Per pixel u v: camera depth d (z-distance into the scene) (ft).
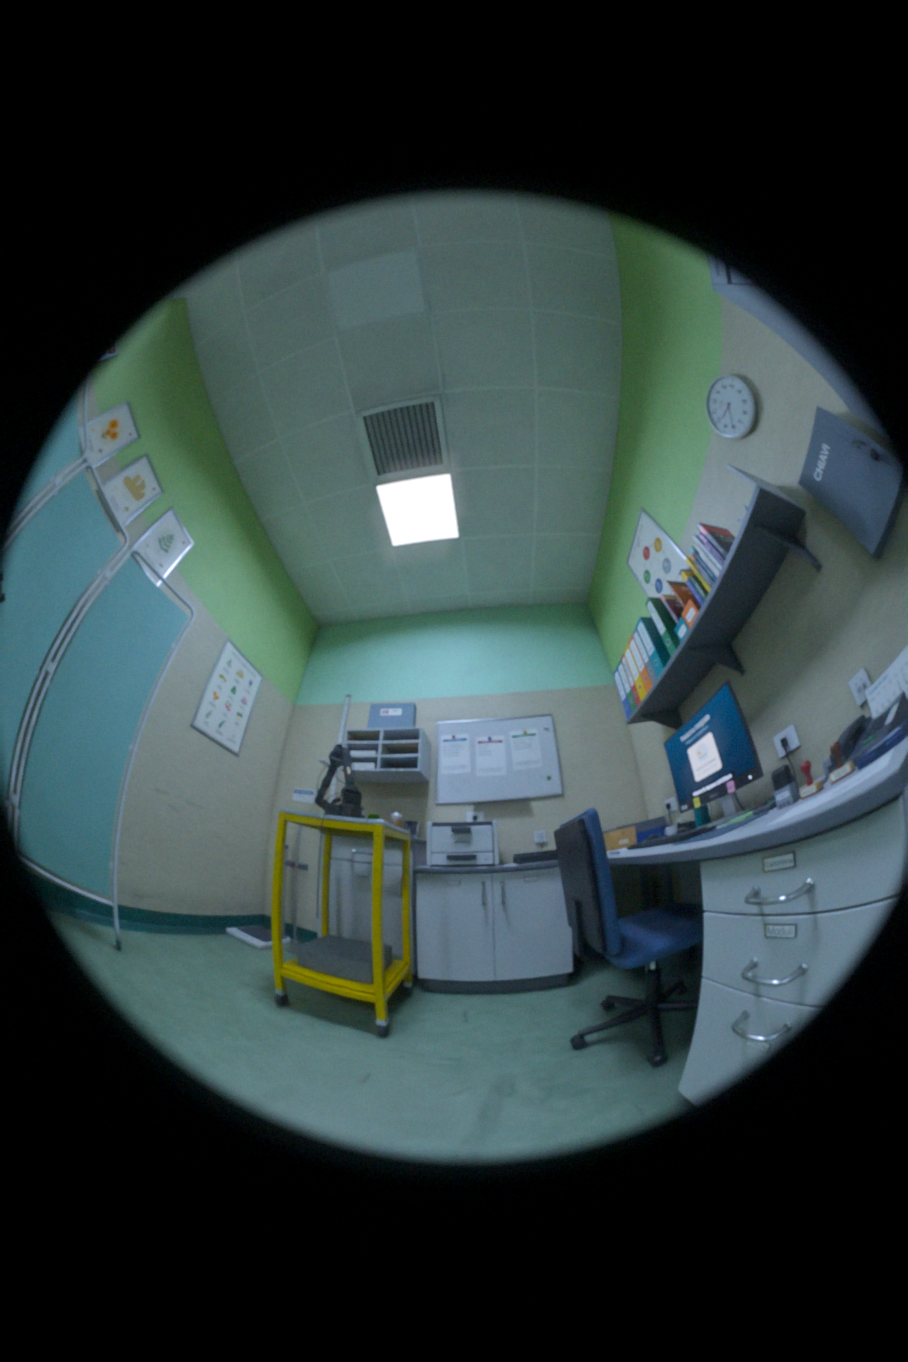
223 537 4.945
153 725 3.178
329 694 8.279
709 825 2.384
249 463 4.750
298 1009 1.630
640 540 5.189
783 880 0.511
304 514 6.368
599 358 3.236
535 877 3.972
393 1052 1.235
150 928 1.453
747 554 1.885
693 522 3.369
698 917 1.632
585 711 7.220
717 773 2.535
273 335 2.158
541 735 6.967
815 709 1.553
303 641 8.916
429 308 2.476
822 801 0.491
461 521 7.032
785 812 0.819
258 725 6.419
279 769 7.012
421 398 4.261
